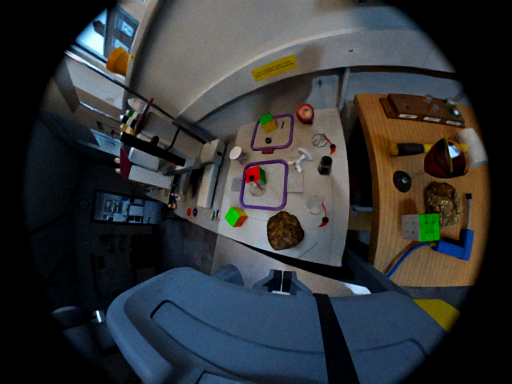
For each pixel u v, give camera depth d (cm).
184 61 23.3
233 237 43.0
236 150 42.6
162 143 47.7
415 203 12.8
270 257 48.6
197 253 169.2
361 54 12.0
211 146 64.5
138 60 17.1
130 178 34.3
